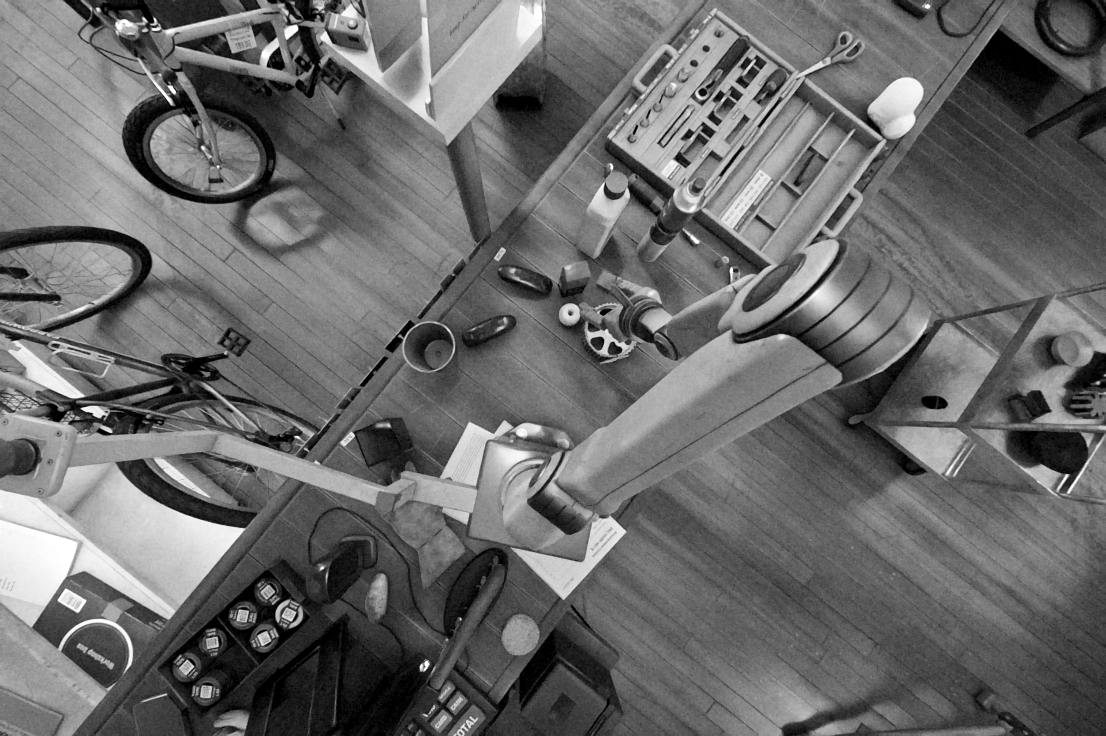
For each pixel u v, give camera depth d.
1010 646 1.646
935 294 1.748
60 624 0.976
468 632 0.592
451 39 0.468
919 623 1.638
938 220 1.775
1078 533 1.693
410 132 1.708
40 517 1.034
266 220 1.655
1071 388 1.242
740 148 0.818
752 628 1.610
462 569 0.734
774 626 1.614
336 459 0.739
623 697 1.569
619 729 1.560
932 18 0.858
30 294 1.191
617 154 0.790
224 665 0.697
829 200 0.810
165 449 0.377
